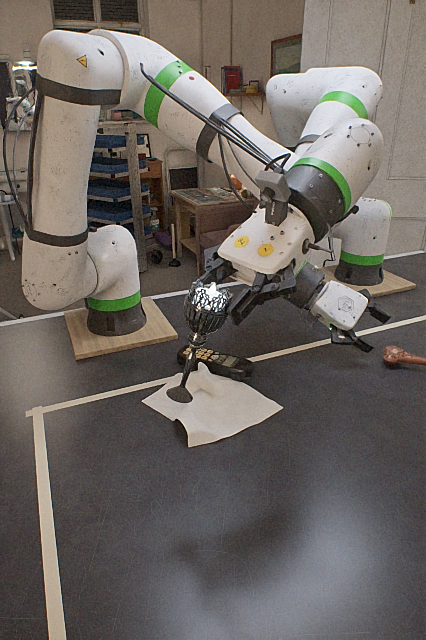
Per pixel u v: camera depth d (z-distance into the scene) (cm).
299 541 58.7
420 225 216.2
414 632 48.1
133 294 107.0
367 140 60.1
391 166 204.4
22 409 84.7
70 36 62.7
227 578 54.2
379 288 132.8
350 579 53.8
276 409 83.7
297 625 49.1
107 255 96.3
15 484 68.0
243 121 76.1
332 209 57.6
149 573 54.9
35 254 81.5
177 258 411.2
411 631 48.2
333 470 70.0
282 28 311.2
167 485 67.7
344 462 71.5
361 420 80.8
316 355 101.5
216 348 104.9
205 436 75.7
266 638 47.9
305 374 94.6
